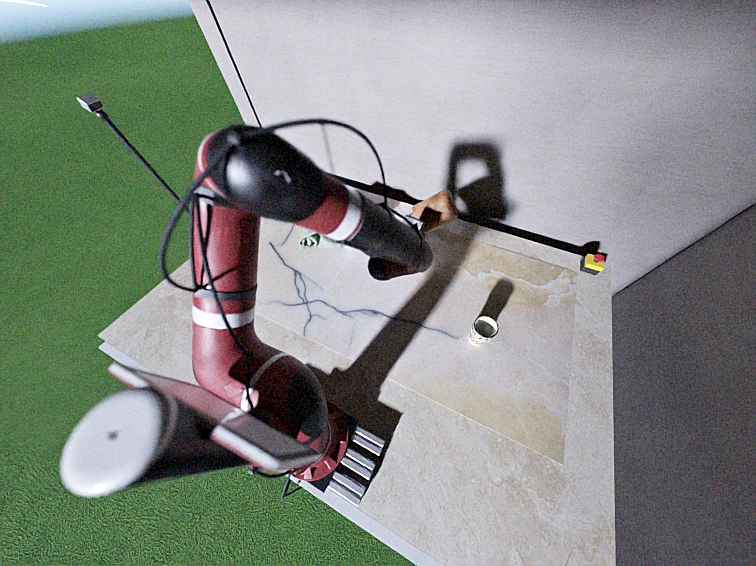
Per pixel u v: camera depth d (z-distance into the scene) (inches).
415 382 33.25
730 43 25.31
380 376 33.81
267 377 17.42
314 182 11.90
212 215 15.44
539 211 47.79
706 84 27.91
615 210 41.86
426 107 42.34
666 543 28.28
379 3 34.69
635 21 26.76
